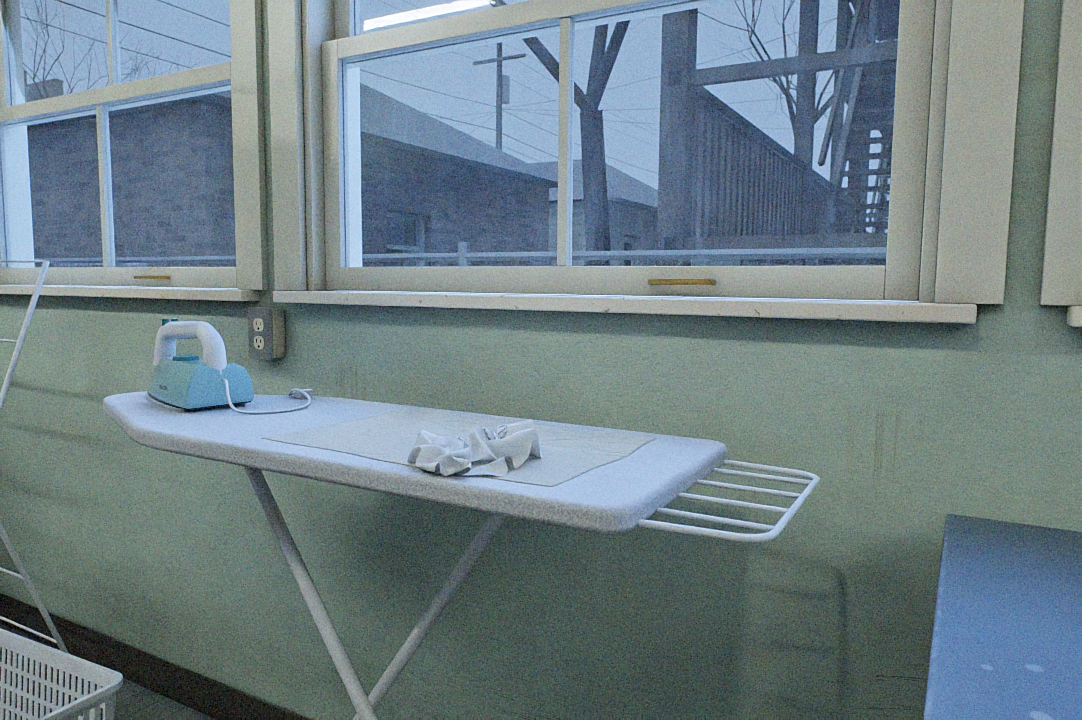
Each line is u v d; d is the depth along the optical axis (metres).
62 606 2.202
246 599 1.789
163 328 1.332
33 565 2.265
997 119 0.957
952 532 0.908
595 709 1.339
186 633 1.916
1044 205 0.955
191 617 1.900
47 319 2.120
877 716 1.104
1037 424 0.977
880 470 1.075
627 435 1.071
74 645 2.177
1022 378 0.982
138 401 1.330
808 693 1.151
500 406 1.388
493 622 1.435
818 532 1.125
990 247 0.972
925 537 1.053
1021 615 0.680
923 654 1.067
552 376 1.329
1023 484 0.990
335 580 1.636
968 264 0.986
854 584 1.105
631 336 1.248
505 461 0.847
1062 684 0.562
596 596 1.320
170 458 1.891
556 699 1.378
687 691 1.249
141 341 1.912
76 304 2.043
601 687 1.329
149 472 1.939
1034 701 0.538
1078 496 0.962
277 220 1.611
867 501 1.087
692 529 0.726
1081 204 0.922
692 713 1.248
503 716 1.441
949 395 1.025
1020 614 0.682
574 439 1.041
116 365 1.974
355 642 1.621
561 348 1.315
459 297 1.353
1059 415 0.965
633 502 0.751
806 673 1.150
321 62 1.582
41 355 2.150
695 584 1.227
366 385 1.547
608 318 1.266
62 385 2.109
